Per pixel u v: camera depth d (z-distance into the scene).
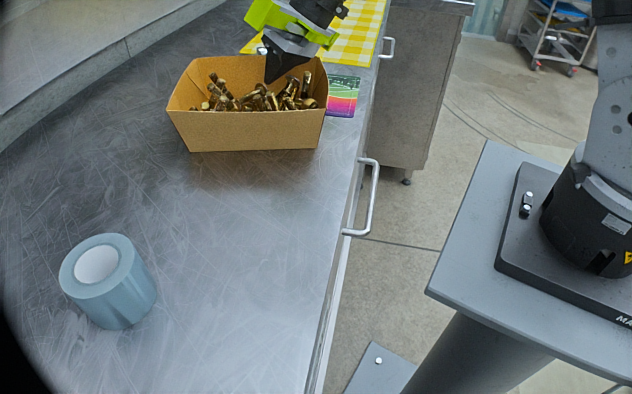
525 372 0.332
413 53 1.227
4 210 0.295
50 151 0.373
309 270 0.279
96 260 0.229
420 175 1.735
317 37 0.391
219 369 0.213
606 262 0.227
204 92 0.465
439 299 0.239
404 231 1.441
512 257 0.245
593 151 0.214
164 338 0.225
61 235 0.283
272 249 0.293
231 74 0.468
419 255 1.349
